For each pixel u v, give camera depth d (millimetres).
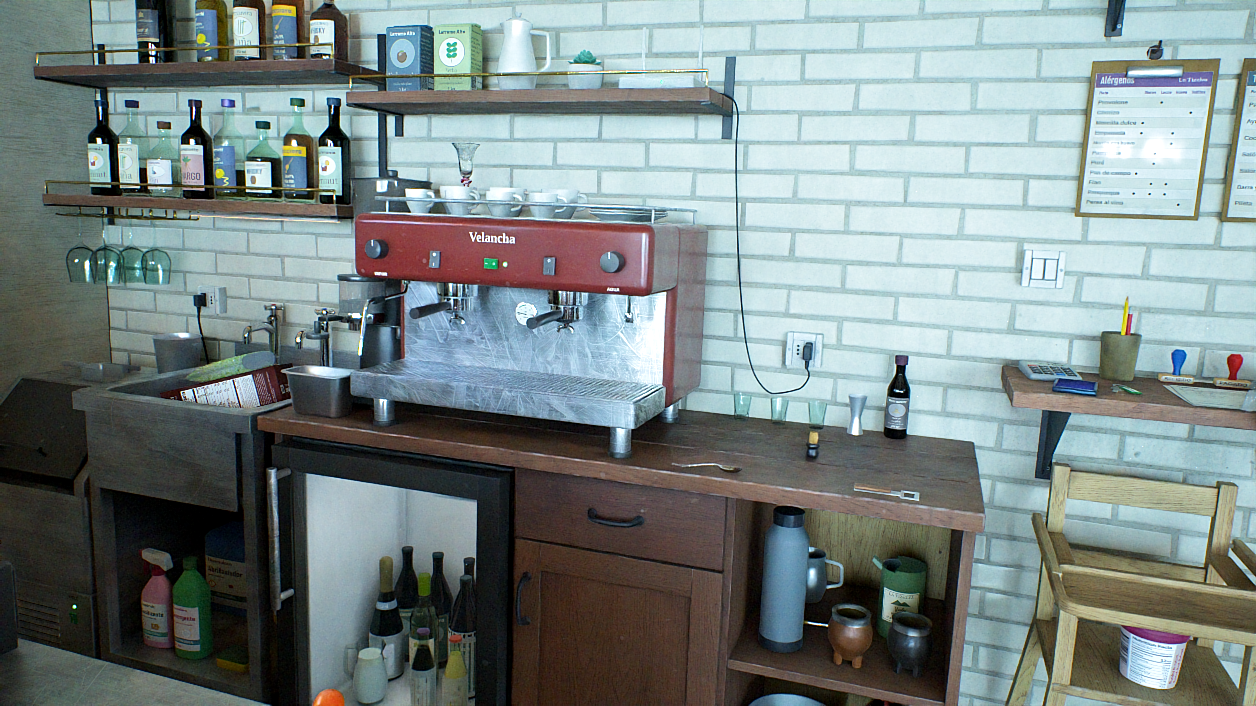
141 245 2753
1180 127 1776
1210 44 1756
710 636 1716
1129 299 1865
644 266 1664
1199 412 1559
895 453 1866
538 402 1744
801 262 2084
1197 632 1361
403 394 1847
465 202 1799
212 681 2177
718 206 2130
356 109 2426
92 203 2501
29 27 2518
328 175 2310
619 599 1779
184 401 2095
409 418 2011
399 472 1874
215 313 2694
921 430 2044
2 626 902
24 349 2588
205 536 2520
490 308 1973
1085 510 1952
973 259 1955
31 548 2341
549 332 1933
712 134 2109
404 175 2407
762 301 2125
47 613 2355
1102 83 1811
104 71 2419
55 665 898
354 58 2407
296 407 2008
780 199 2080
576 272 1710
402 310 2056
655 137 2158
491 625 1851
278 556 1954
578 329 1909
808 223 2065
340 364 2540
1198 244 1811
